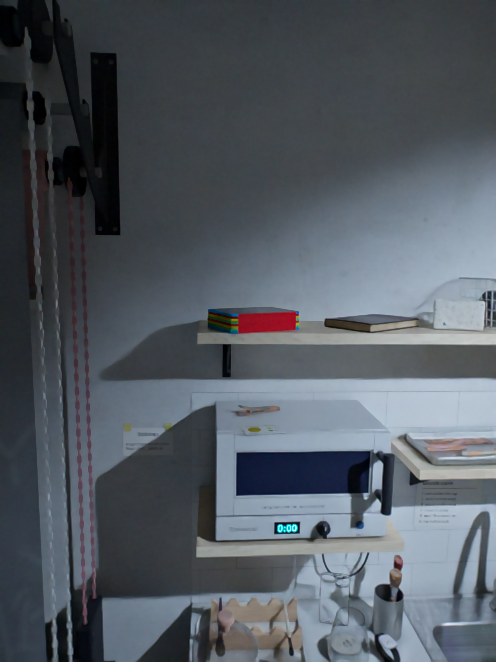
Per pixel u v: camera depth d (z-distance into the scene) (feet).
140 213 3.887
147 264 3.946
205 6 3.710
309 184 3.950
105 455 4.141
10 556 3.313
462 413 4.297
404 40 3.848
